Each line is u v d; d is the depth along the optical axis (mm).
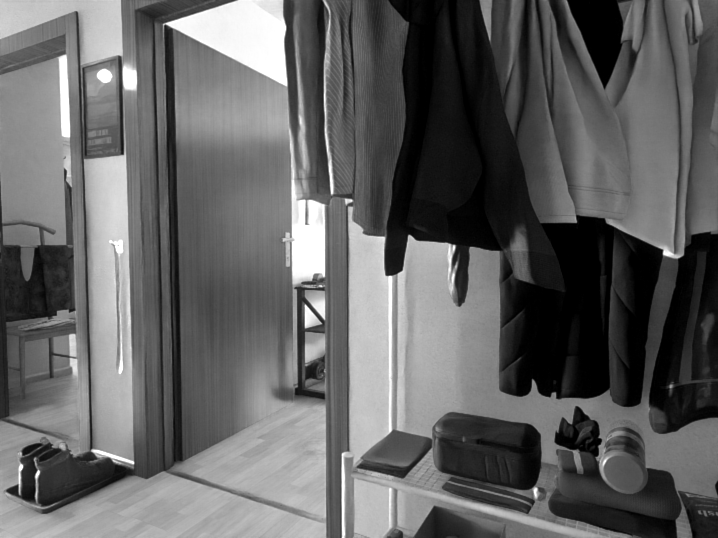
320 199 1011
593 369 1148
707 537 890
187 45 2214
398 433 1384
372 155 1006
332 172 908
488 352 1365
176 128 2164
